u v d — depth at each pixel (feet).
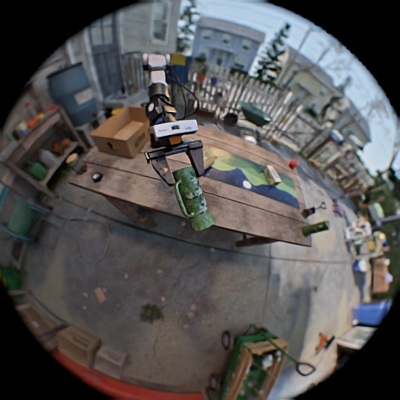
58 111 2.102
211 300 3.185
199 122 7.230
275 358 1.577
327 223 1.454
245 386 1.267
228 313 3.062
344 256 5.191
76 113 2.892
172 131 0.637
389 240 4.423
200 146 0.881
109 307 2.405
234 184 1.915
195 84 5.657
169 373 1.722
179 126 0.644
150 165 1.743
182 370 1.860
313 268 4.336
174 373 1.751
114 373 1.059
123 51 3.615
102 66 3.361
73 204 3.380
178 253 3.646
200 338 2.549
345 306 3.513
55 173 3.601
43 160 2.420
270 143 8.207
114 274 2.900
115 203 2.309
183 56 3.854
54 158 2.887
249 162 2.269
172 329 2.556
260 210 1.810
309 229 1.625
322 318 3.162
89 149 4.571
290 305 3.411
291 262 4.266
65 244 2.743
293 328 2.935
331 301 3.632
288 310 3.300
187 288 3.229
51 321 1.252
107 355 1.352
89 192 3.748
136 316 2.510
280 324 3.012
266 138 8.442
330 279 4.226
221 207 1.681
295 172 2.613
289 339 2.687
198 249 3.832
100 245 3.139
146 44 4.644
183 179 0.831
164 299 2.938
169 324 2.615
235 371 1.563
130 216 3.239
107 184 1.457
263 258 4.124
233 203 1.753
